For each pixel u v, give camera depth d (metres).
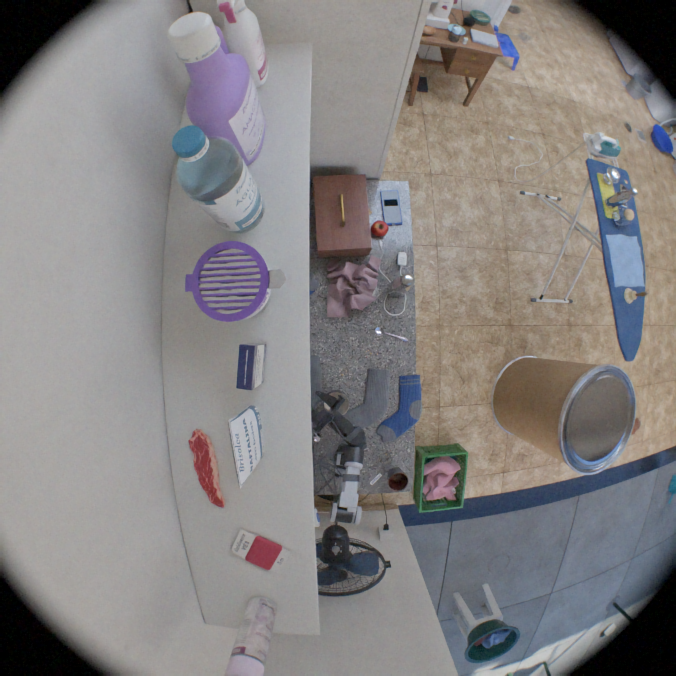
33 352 0.266
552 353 2.376
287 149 0.576
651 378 2.376
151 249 0.532
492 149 2.376
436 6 1.440
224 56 0.352
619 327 1.497
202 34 0.281
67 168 0.292
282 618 0.576
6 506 0.191
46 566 0.218
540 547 2.376
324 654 0.976
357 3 0.506
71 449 0.314
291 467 0.576
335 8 0.522
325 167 1.375
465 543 2.376
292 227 0.576
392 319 1.476
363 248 1.346
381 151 1.230
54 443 0.285
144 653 0.324
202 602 0.576
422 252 2.376
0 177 0.191
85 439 0.345
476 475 2.376
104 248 0.395
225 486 0.576
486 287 2.376
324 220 1.342
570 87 2.376
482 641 1.876
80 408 0.342
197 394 0.576
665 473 2.376
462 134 2.376
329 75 0.776
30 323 0.262
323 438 1.476
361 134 1.105
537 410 1.741
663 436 2.376
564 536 2.376
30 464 0.241
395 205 1.465
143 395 0.505
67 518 0.279
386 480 1.476
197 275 0.480
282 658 0.942
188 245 0.576
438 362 2.376
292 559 0.576
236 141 0.482
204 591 0.576
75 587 0.250
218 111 0.400
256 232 0.576
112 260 0.417
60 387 0.308
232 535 0.576
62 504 0.277
